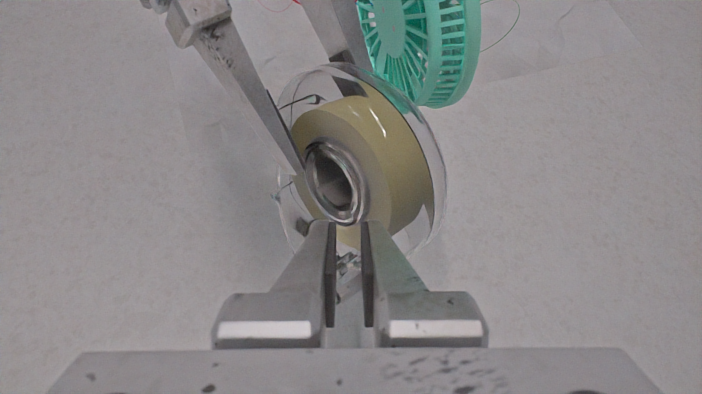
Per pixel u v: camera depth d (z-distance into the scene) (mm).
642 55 474
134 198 375
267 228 370
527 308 353
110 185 379
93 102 414
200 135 405
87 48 440
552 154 416
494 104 437
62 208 368
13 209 366
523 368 63
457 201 390
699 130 436
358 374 63
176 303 341
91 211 369
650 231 387
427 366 64
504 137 421
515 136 422
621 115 439
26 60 430
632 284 366
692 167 418
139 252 356
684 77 464
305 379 62
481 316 78
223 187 384
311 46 456
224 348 75
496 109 435
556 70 460
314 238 127
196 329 333
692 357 344
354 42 188
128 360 66
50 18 454
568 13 495
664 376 337
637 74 463
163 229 365
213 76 434
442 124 424
